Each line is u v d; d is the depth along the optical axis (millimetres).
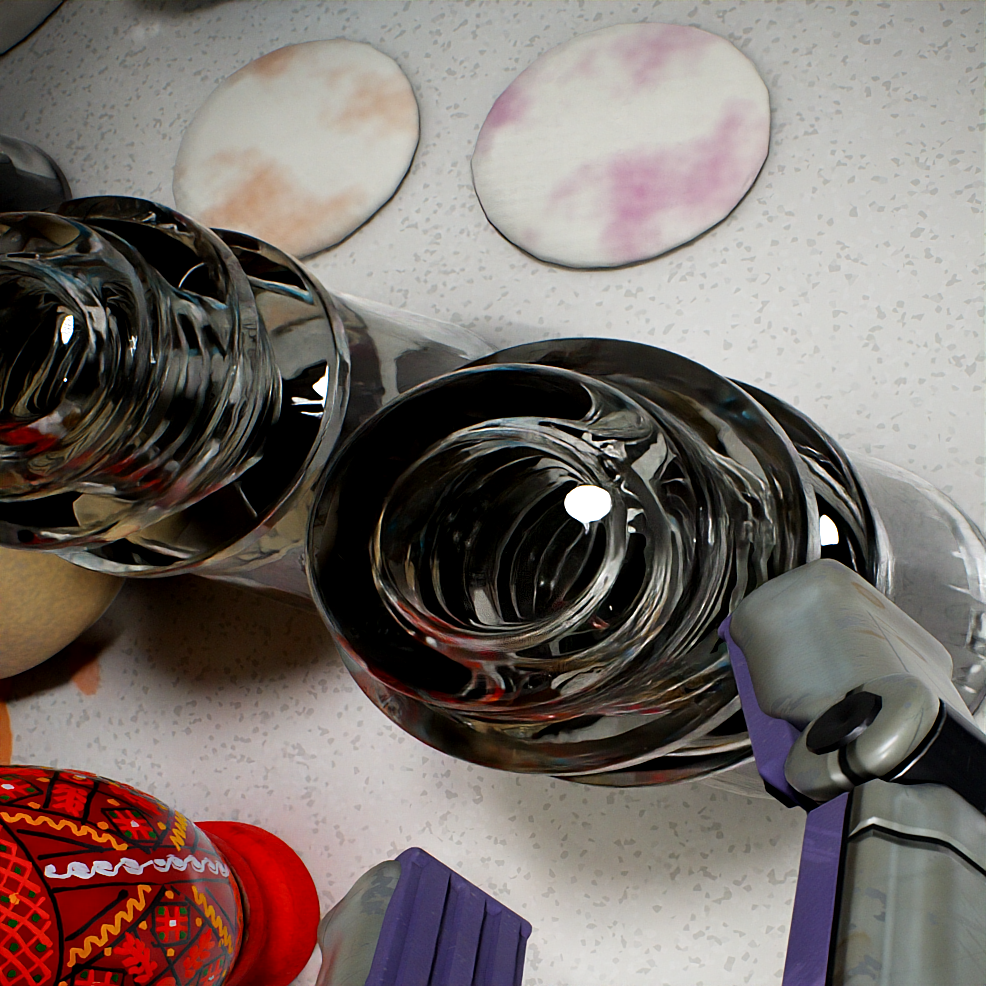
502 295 316
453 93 325
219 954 281
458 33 326
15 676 356
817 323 290
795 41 296
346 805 319
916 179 285
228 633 334
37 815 259
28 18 369
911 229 285
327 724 322
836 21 294
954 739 117
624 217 302
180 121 353
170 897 268
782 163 295
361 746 319
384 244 328
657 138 301
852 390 286
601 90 307
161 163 354
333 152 330
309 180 332
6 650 327
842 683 129
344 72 331
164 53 357
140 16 362
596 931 296
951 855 109
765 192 296
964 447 278
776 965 283
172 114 354
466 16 326
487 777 308
